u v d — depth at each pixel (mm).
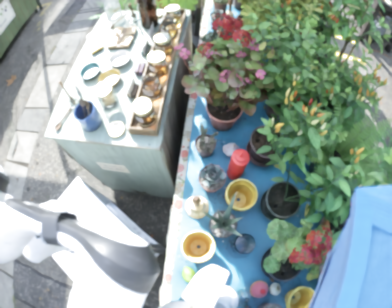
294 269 684
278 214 758
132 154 937
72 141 866
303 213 859
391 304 61
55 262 1413
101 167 1158
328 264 147
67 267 914
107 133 866
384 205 90
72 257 935
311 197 640
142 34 1073
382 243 84
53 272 1379
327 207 541
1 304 1164
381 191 102
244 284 761
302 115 605
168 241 828
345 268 92
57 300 1289
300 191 686
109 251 243
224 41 793
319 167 715
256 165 934
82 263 247
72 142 898
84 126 828
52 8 2629
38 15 2598
